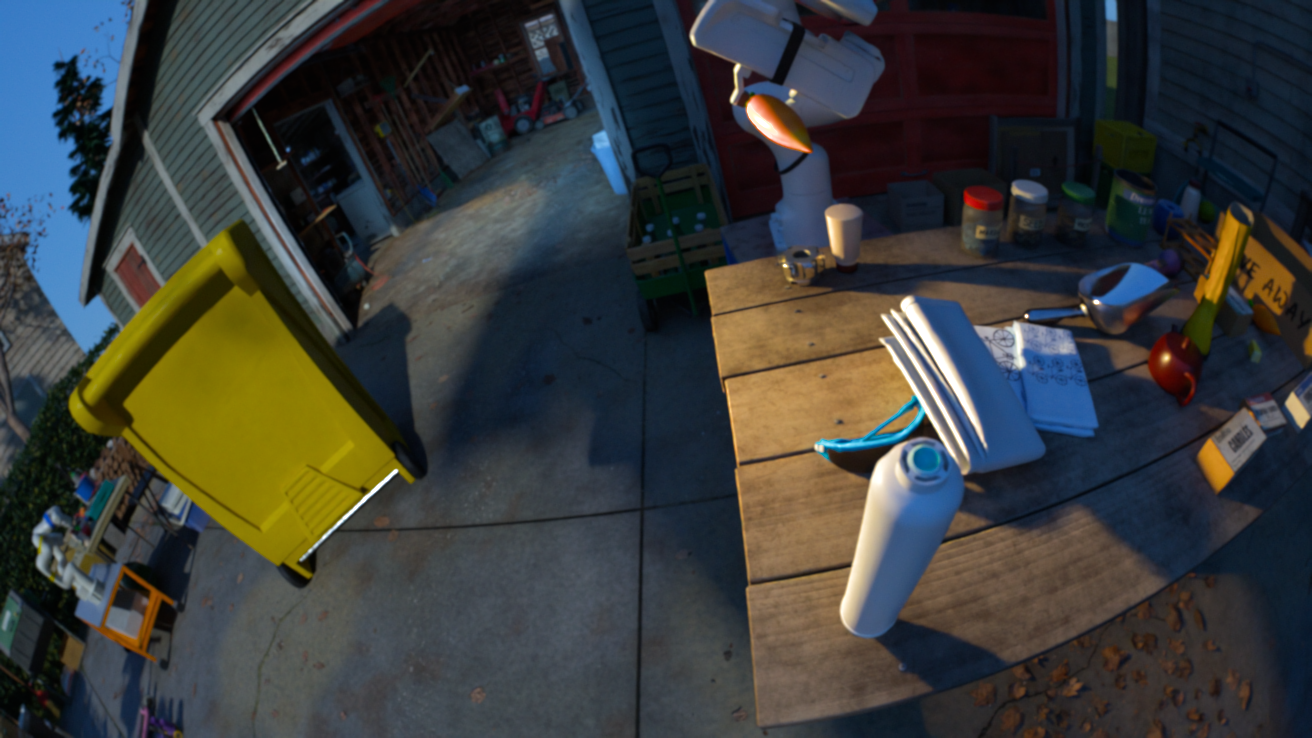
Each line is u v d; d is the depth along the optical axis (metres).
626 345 2.102
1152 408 0.356
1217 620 0.450
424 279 3.601
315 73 3.616
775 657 0.362
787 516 0.463
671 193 2.487
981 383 0.423
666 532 1.377
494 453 1.840
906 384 0.533
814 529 0.443
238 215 2.381
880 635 0.343
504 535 1.528
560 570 1.374
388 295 3.658
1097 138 1.714
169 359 0.945
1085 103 1.696
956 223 2.038
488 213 4.400
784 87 0.756
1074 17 1.313
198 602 1.617
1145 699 0.477
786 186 0.917
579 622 1.229
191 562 1.884
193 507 2.034
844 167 2.431
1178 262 0.434
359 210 4.990
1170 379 0.344
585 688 1.074
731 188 2.568
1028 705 0.662
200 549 1.951
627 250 1.767
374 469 1.634
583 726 0.993
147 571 1.735
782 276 0.770
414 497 1.783
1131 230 0.529
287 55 1.890
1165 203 0.512
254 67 1.671
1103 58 1.417
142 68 1.365
